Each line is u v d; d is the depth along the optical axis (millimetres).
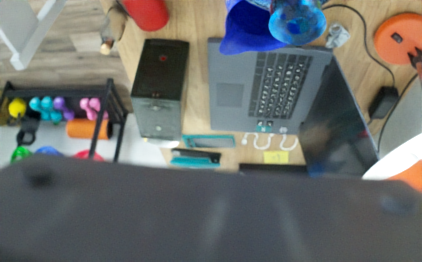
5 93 1944
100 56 1767
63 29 1559
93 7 1429
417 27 462
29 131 2107
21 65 468
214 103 742
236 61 608
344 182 54
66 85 2040
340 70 544
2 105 2035
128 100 2175
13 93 1939
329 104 615
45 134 2291
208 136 910
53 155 56
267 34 429
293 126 812
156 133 633
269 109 746
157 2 467
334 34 521
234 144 937
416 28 464
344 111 556
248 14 454
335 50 578
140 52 622
